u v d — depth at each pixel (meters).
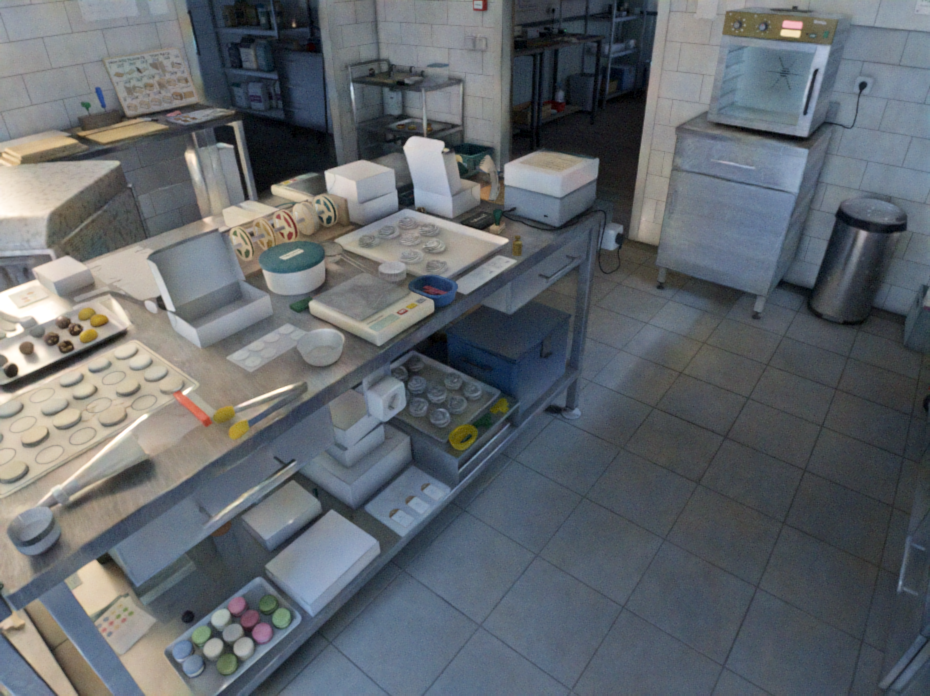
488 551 1.859
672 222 3.003
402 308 1.298
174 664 1.315
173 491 0.919
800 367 2.642
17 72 2.715
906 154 2.688
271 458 1.112
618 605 1.693
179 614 1.426
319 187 1.954
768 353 2.738
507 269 1.524
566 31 6.114
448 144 4.349
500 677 1.525
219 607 1.430
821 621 1.626
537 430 2.326
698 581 1.751
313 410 1.117
